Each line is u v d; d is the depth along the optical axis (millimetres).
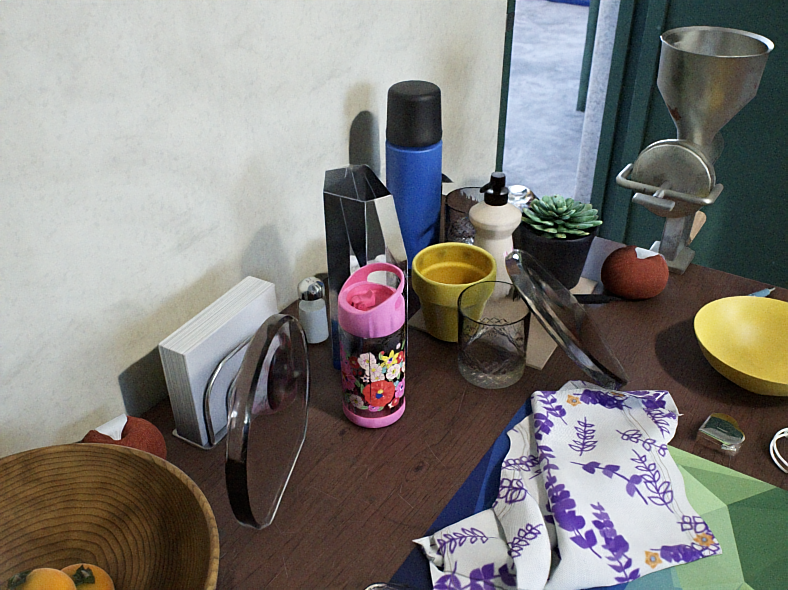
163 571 658
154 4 734
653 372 930
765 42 960
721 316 962
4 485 674
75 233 738
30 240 699
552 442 816
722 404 882
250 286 860
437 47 1196
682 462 807
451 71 1256
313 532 739
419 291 939
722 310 961
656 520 737
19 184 673
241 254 953
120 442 762
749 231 2145
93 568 644
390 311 772
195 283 900
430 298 929
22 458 673
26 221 690
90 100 707
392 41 1087
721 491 774
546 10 5315
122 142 752
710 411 873
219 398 831
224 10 809
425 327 1004
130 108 747
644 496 753
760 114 1989
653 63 2070
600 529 711
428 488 783
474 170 1444
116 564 678
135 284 822
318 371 938
